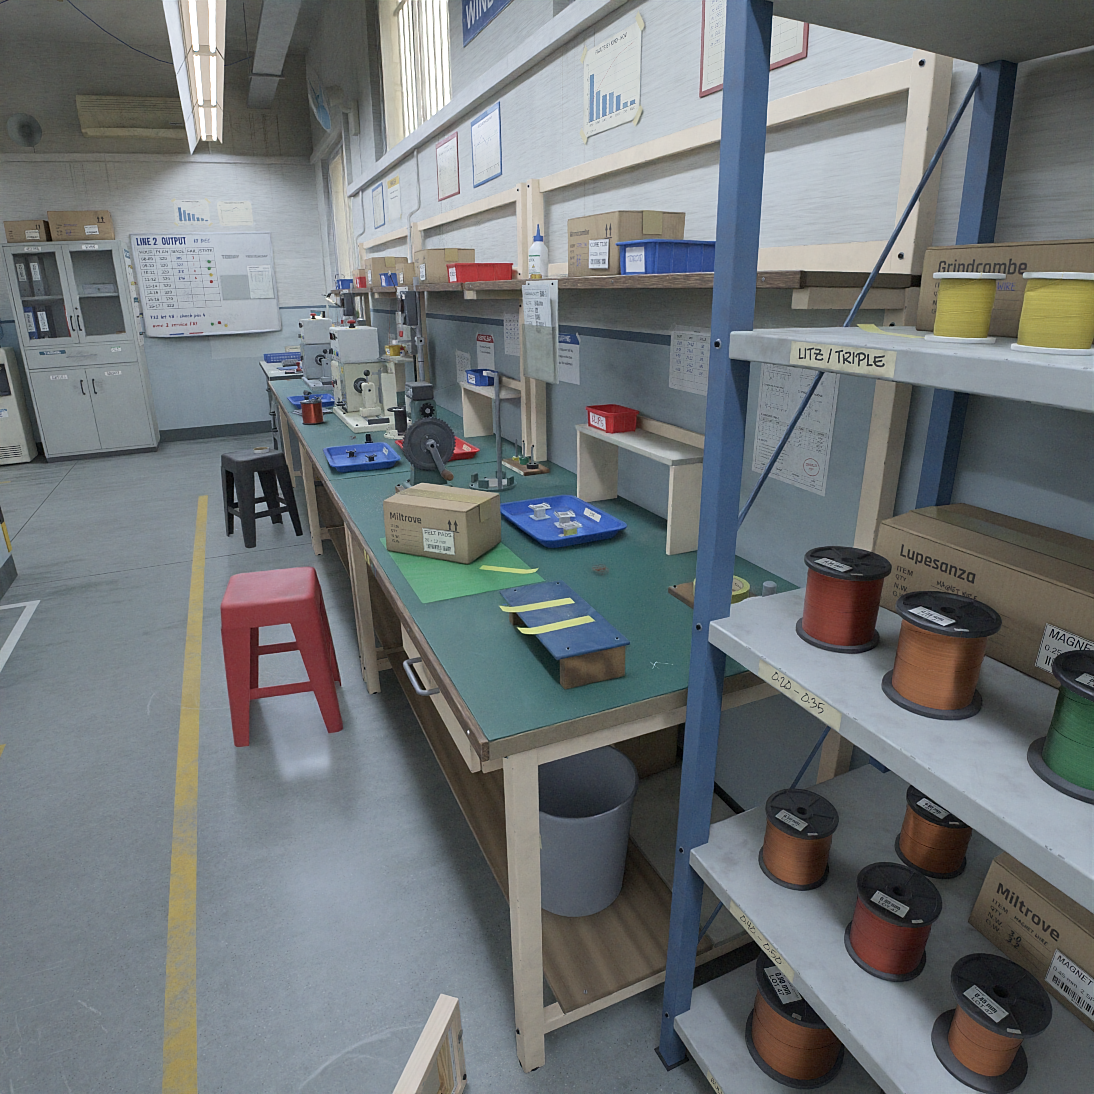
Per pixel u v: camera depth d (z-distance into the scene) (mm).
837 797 1145
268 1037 1277
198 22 3321
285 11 3919
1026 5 657
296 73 6114
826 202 1188
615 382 1954
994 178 880
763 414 1423
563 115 1980
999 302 730
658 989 1376
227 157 6078
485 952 1463
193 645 2767
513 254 2466
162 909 1556
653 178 1637
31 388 5679
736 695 1130
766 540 1477
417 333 2758
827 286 948
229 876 1654
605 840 1331
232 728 2132
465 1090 1191
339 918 1544
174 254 6170
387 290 3144
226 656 2058
